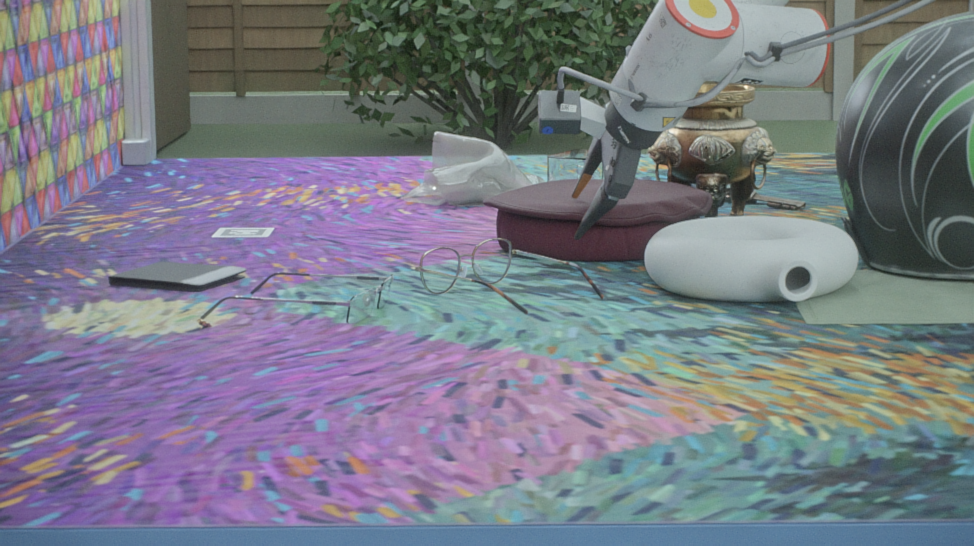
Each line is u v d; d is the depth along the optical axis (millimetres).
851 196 2144
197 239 2417
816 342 1831
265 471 1437
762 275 1970
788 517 1319
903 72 2088
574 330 1892
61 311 2003
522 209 2247
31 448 1504
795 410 1592
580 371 1729
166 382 1704
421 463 1453
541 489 1387
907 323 1905
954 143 2047
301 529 1312
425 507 1349
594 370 1732
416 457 1469
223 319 1957
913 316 1935
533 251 2260
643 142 2126
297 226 2505
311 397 1648
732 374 1713
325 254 2307
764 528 1309
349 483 1406
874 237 2135
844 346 1814
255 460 1465
